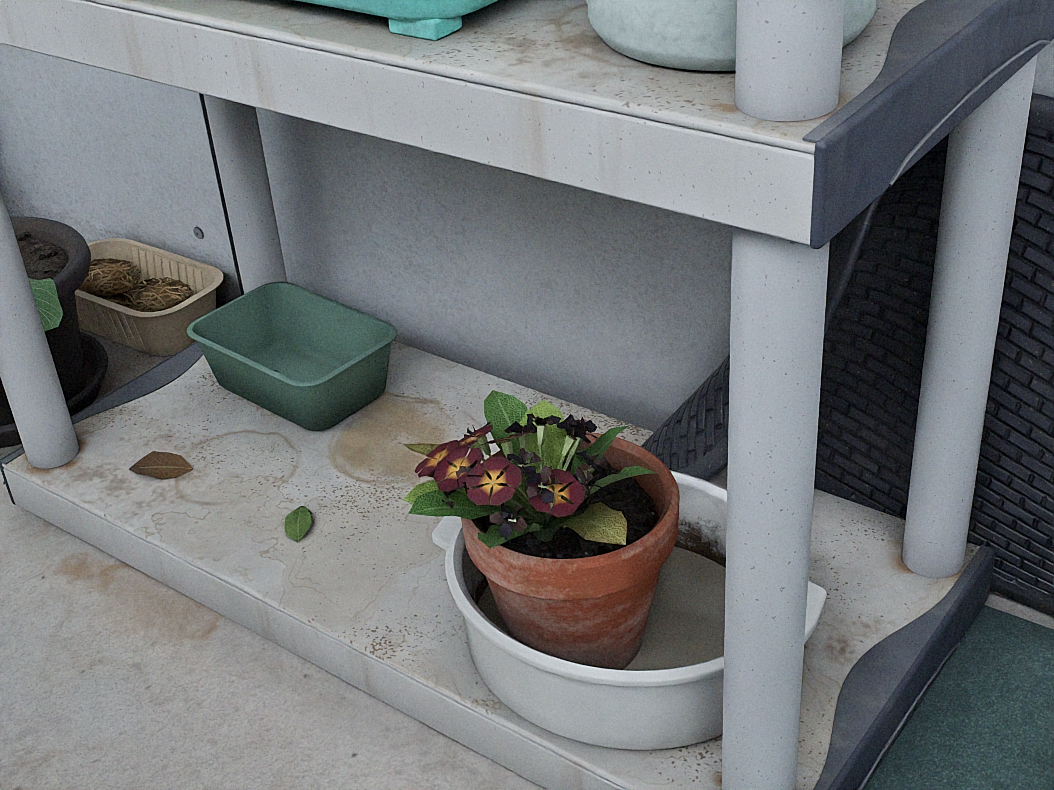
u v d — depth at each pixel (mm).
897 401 978
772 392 616
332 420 1142
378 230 1241
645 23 587
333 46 661
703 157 561
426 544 1015
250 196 1220
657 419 1153
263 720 952
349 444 1128
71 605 1067
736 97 559
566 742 846
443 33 654
